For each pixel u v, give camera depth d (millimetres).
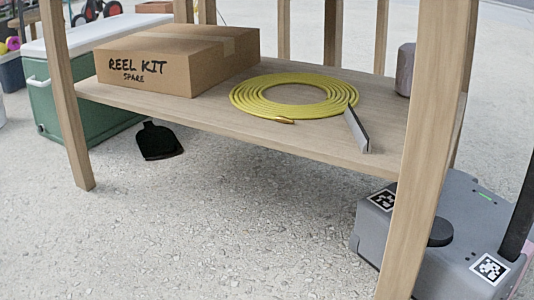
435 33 445
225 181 1141
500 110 1608
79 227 943
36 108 1362
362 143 654
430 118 495
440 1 425
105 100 918
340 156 647
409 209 567
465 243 644
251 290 778
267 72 1045
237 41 999
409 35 2938
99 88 980
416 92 491
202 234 935
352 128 717
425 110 494
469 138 1362
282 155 1271
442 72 461
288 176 1161
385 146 675
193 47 903
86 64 1223
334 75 1020
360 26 3185
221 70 965
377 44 1678
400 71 856
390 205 758
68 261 829
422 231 569
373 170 621
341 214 997
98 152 1303
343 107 813
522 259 590
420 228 569
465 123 1479
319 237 922
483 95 1774
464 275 583
